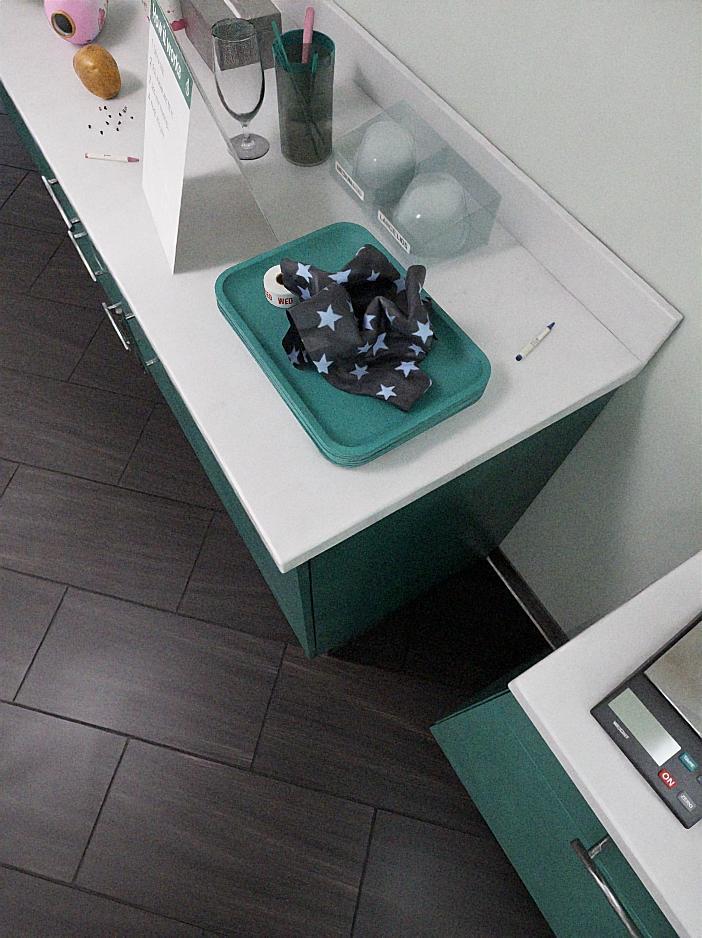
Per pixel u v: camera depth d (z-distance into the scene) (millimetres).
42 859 1285
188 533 1646
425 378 741
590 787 582
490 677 1489
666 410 857
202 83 1115
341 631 1303
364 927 1245
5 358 1909
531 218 888
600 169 770
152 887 1267
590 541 1178
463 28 863
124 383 1876
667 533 973
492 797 1096
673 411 847
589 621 1176
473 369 774
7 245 2145
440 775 1383
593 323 863
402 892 1275
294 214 954
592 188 794
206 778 1366
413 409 747
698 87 622
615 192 766
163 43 745
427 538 1029
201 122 1059
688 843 561
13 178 2316
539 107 809
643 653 643
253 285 838
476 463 777
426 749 1408
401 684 1475
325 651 1402
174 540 1635
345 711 1442
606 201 784
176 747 1395
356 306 819
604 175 769
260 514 707
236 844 1308
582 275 852
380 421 737
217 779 1366
